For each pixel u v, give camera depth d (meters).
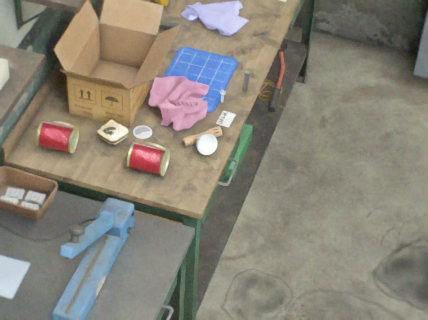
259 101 4.776
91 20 3.804
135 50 3.894
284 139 4.905
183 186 3.564
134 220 3.455
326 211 4.618
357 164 4.816
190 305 3.871
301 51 5.021
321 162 4.816
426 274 4.404
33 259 3.330
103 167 3.608
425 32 4.911
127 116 3.704
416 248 4.496
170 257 3.358
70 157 3.634
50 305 3.214
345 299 4.301
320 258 4.440
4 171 3.503
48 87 3.818
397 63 5.301
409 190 4.721
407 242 4.517
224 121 3.781
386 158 4.849
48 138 3.597
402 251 4.482
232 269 4.382
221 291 4.304
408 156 4.864
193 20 4.158
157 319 3.361
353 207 4.639
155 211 3.578
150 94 3.862
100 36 3.895
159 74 3.937
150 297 3.250
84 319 3.160
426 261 4.451
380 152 4.874
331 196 4.678
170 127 3.751
